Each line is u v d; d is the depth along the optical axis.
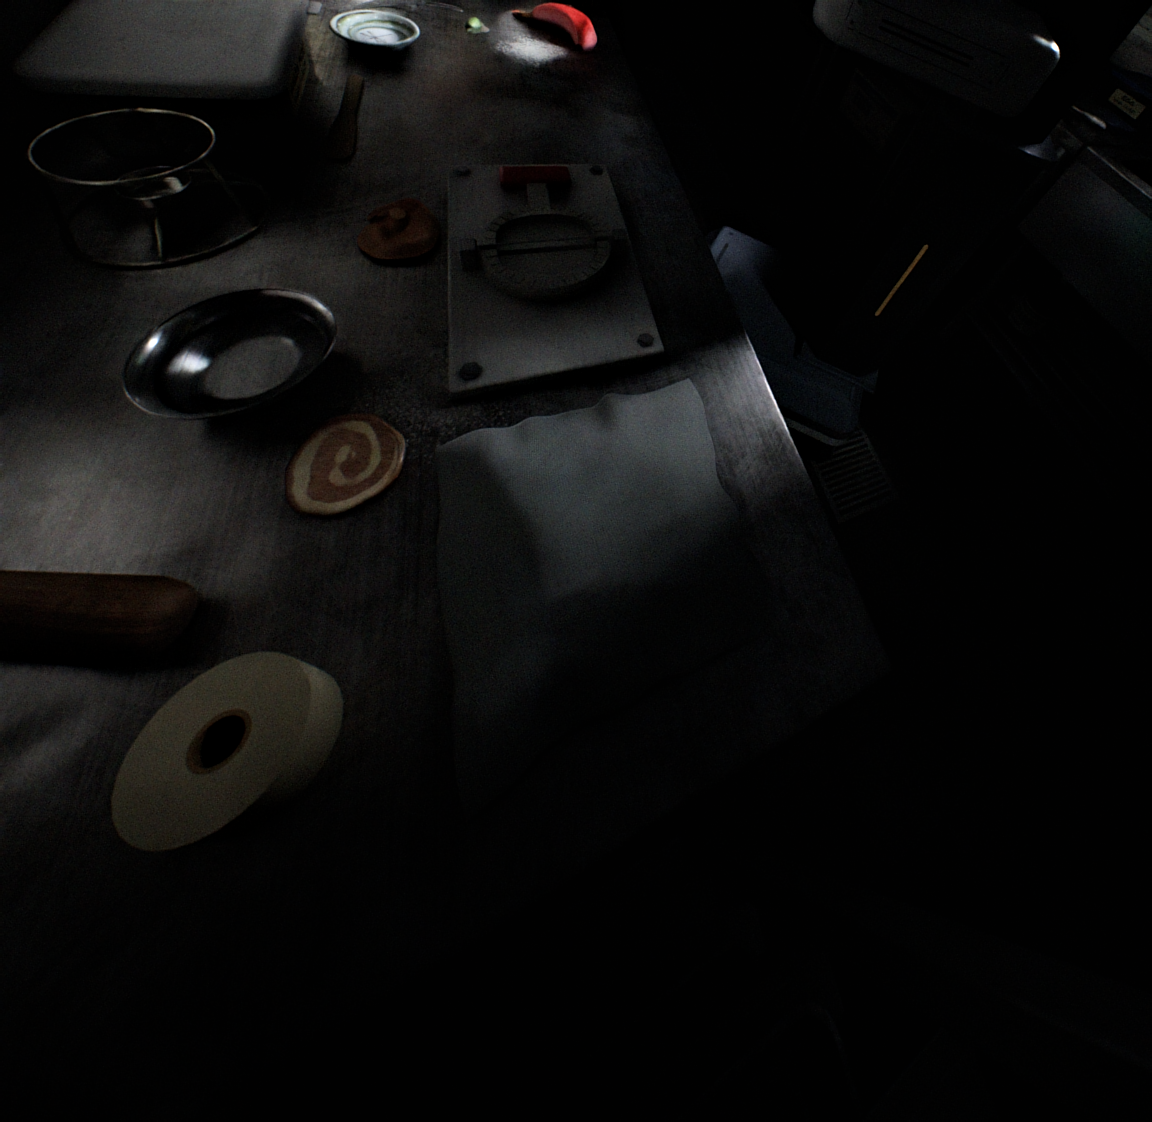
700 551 0.337
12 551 0.269
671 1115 0.306
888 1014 0.727
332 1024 0.205
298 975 0.210
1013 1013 0.203
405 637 0.290
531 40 0.808
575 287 0.460
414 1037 0.550
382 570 0.307
